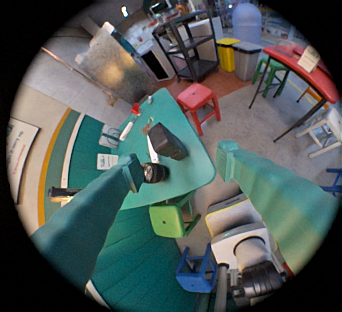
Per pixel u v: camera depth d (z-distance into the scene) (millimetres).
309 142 357
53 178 209
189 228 531
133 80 1071
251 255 161
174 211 511
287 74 292
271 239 257
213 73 1171
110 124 857
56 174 235
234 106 908
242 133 814
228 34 1347
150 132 177
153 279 284
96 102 718
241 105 867
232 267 216
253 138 746
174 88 1486
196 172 255
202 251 653
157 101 427
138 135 423
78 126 462
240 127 835
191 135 290
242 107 857
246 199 467
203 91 633
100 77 761
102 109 790
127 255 337
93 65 556
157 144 160
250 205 439
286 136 546
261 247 165
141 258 390
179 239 815
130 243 428
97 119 692
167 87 1600
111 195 55
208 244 643
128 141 457
